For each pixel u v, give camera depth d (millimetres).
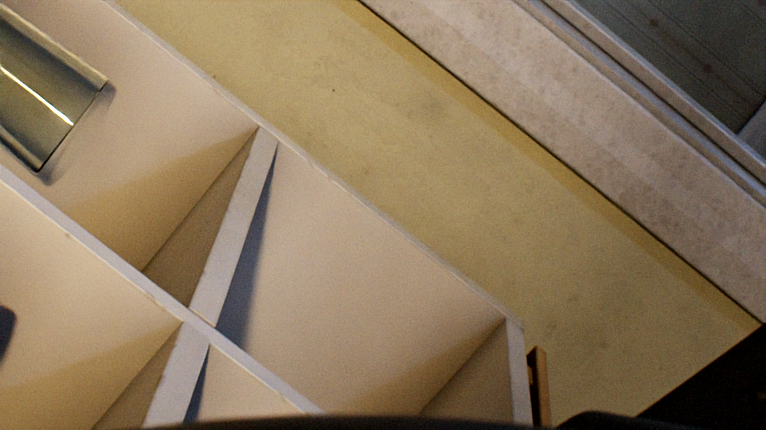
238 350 781
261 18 1131
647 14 2499
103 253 776
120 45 1094
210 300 807
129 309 773
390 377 1111
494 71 1097
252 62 1137
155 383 707
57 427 790
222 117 1093
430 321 1100
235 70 1140
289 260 1105
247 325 1118
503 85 1098
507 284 1141
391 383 1112
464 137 1126
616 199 1101
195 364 737
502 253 1137
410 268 1095
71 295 776
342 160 1141
